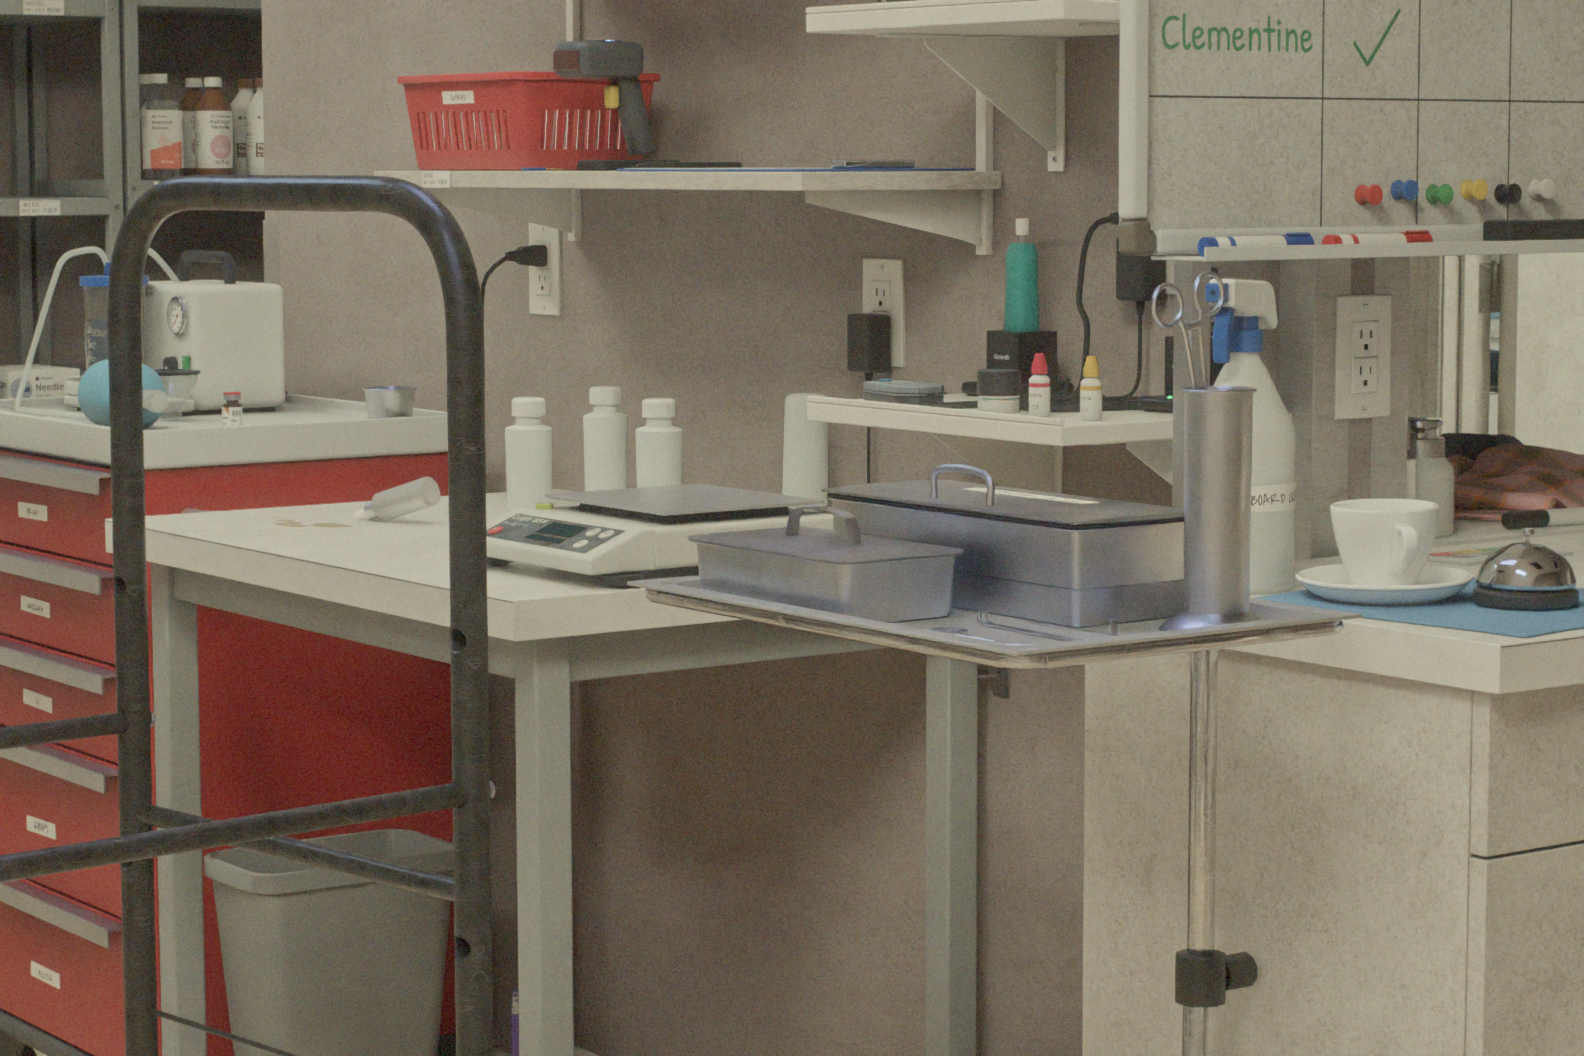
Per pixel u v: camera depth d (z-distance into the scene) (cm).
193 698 388.5
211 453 408.9
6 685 440.2
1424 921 266.2
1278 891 279.5
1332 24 303.4
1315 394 313.8
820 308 375.3
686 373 397.6
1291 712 276.9
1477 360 618.6
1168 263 328.0
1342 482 316.7
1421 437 329.9
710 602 263.5
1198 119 295.1
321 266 469.1
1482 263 617.0
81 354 639.1
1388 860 269.0
